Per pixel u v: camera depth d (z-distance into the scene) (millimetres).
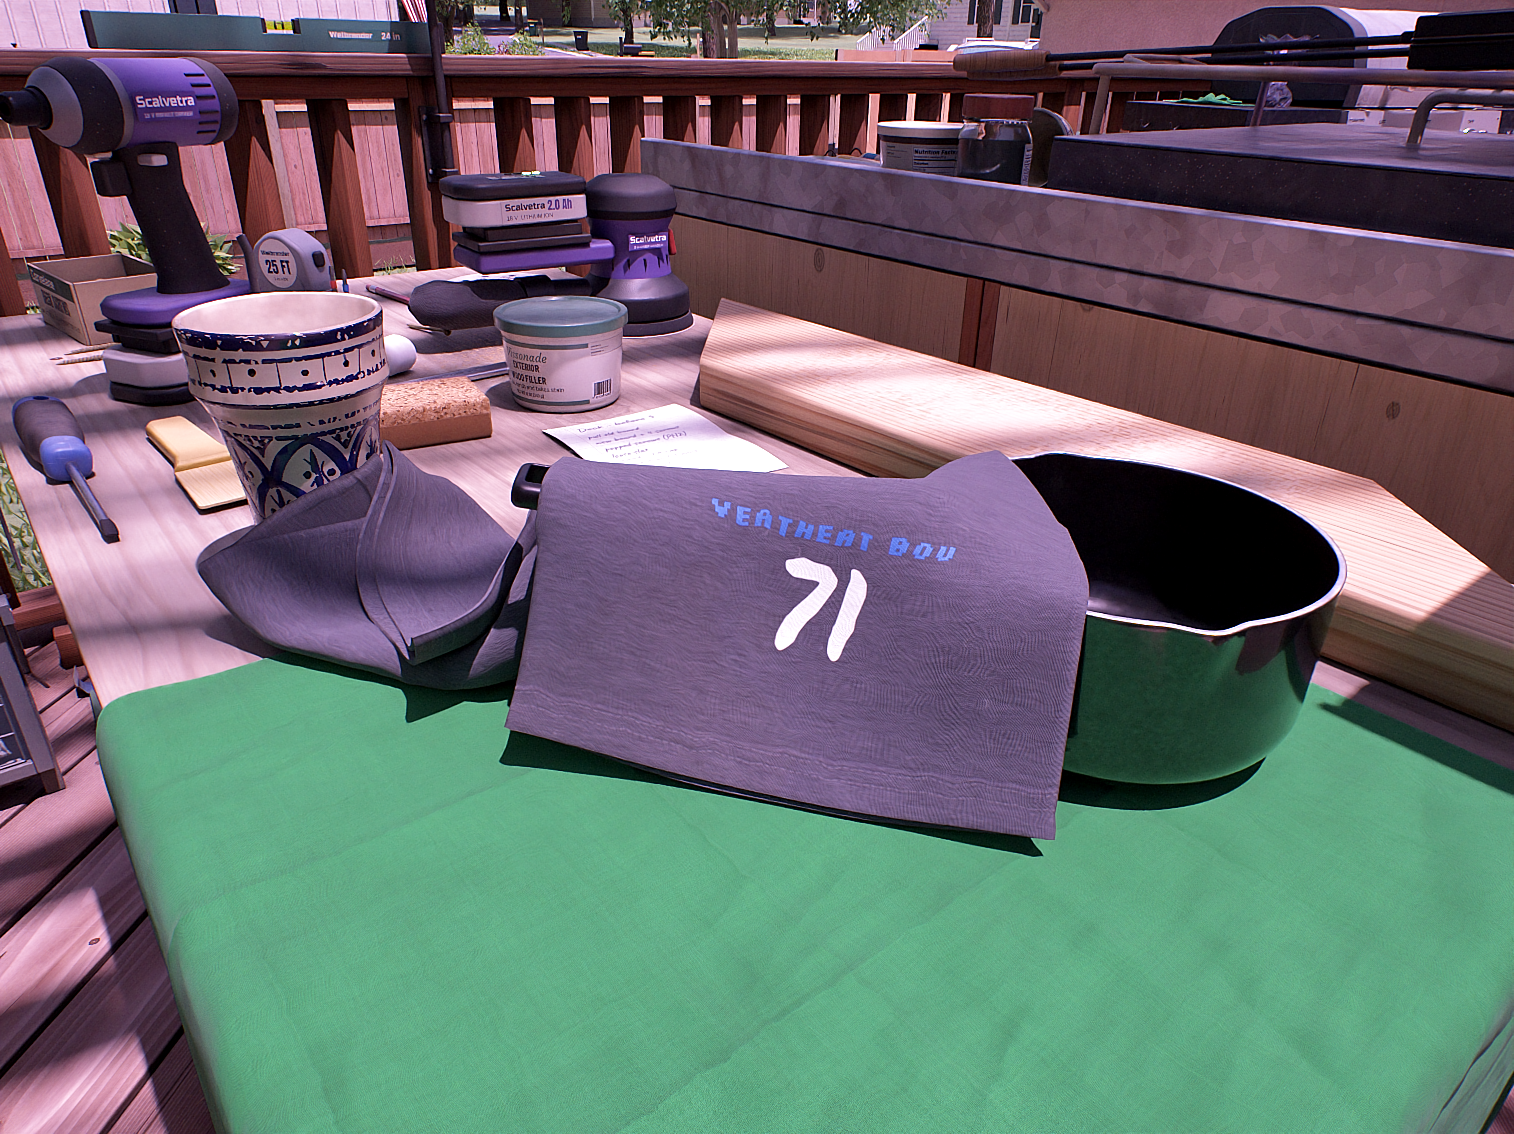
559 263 919
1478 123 2964
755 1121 260
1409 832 363
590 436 709
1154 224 758
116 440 694
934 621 353
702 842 351
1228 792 381
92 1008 1199
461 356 899
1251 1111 261
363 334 459
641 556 367
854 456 668
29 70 1573
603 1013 288
